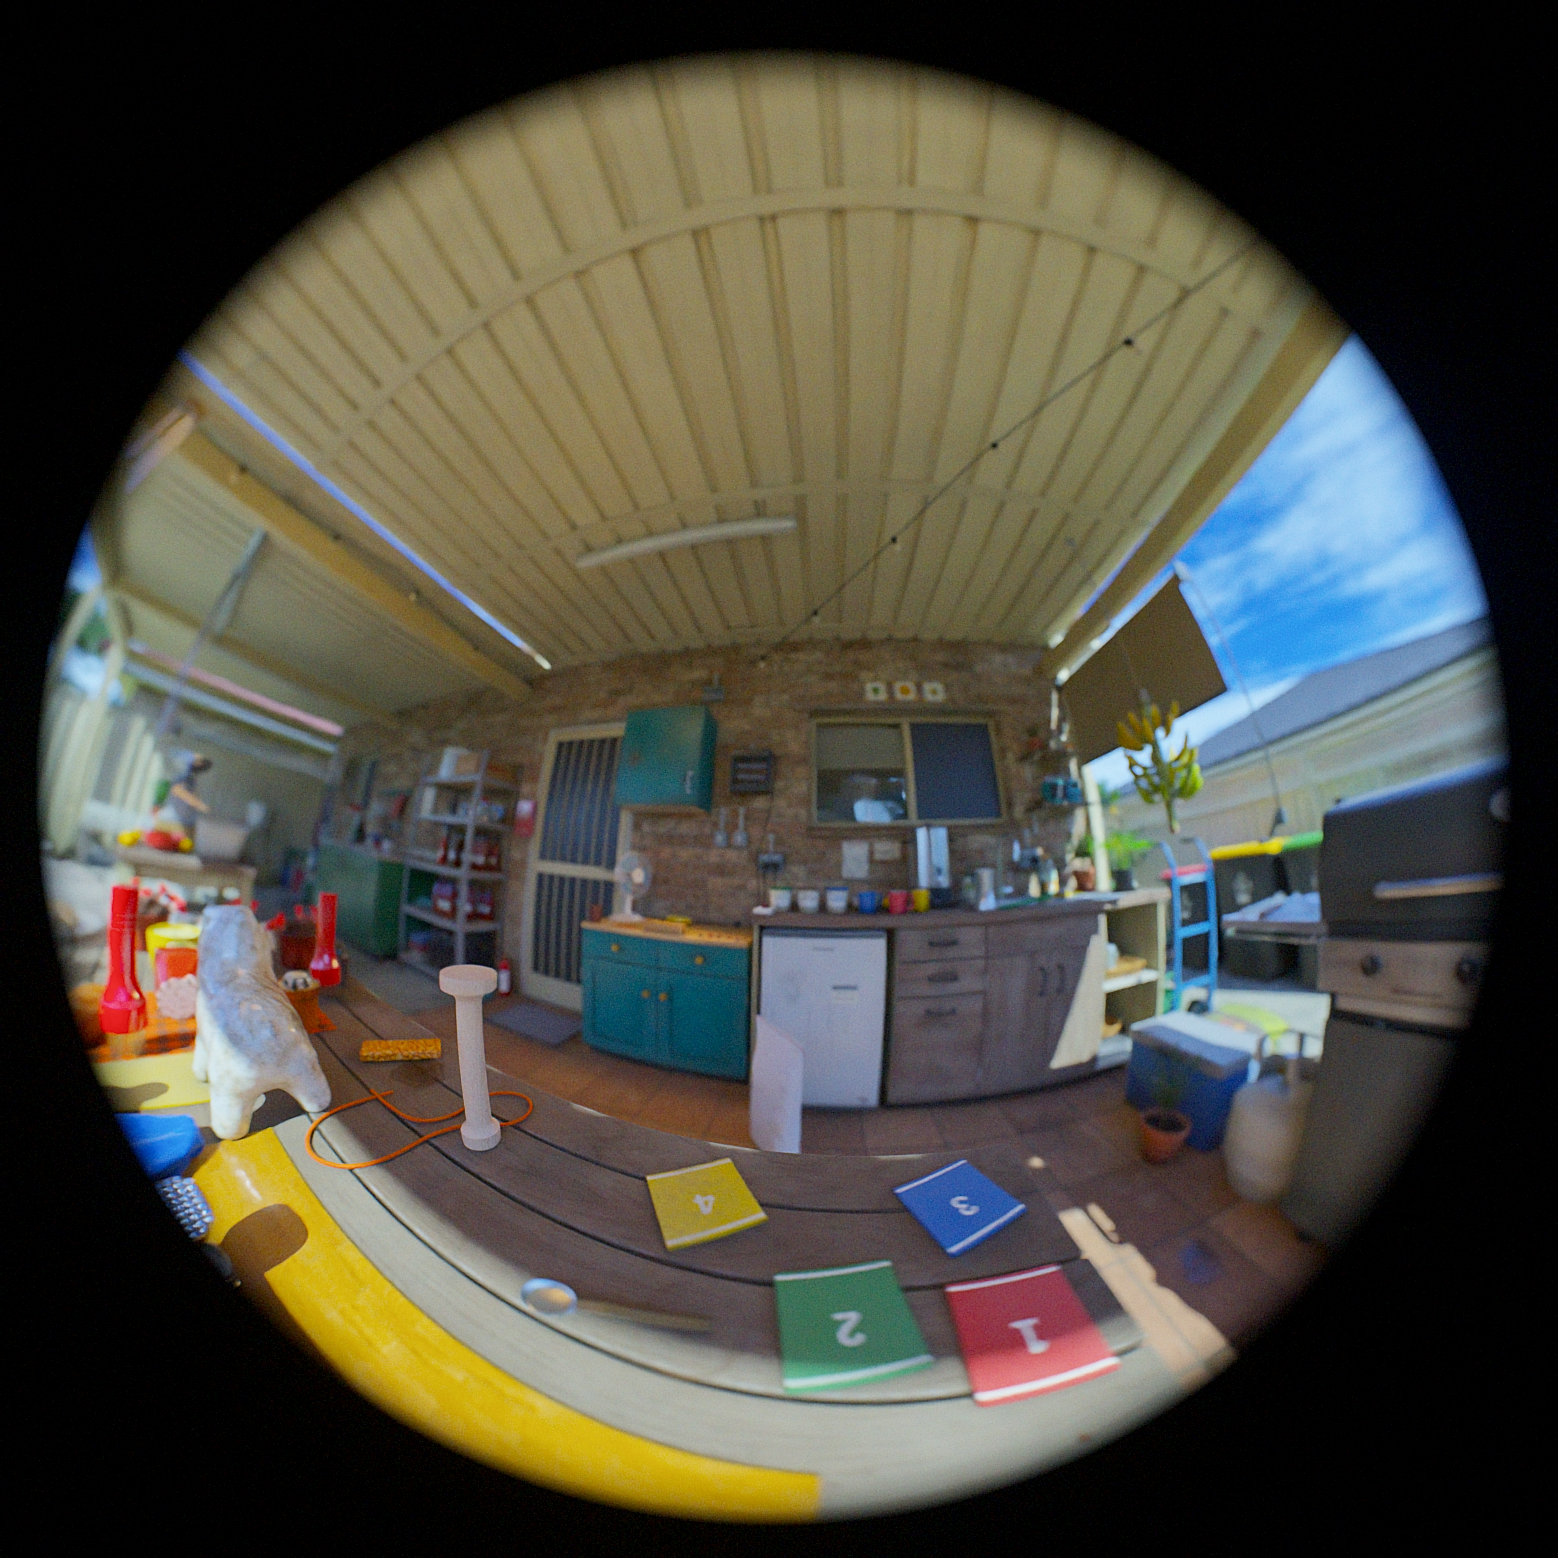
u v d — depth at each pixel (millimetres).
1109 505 967
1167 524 796
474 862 2054
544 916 2103
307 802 2850
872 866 1904
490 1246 96
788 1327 80
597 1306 77
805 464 1111
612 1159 232
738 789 2035
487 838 2326
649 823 2156
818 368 727
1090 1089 896
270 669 1389
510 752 2504
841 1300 99
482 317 373
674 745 1968
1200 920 1642
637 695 2433
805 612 2069
